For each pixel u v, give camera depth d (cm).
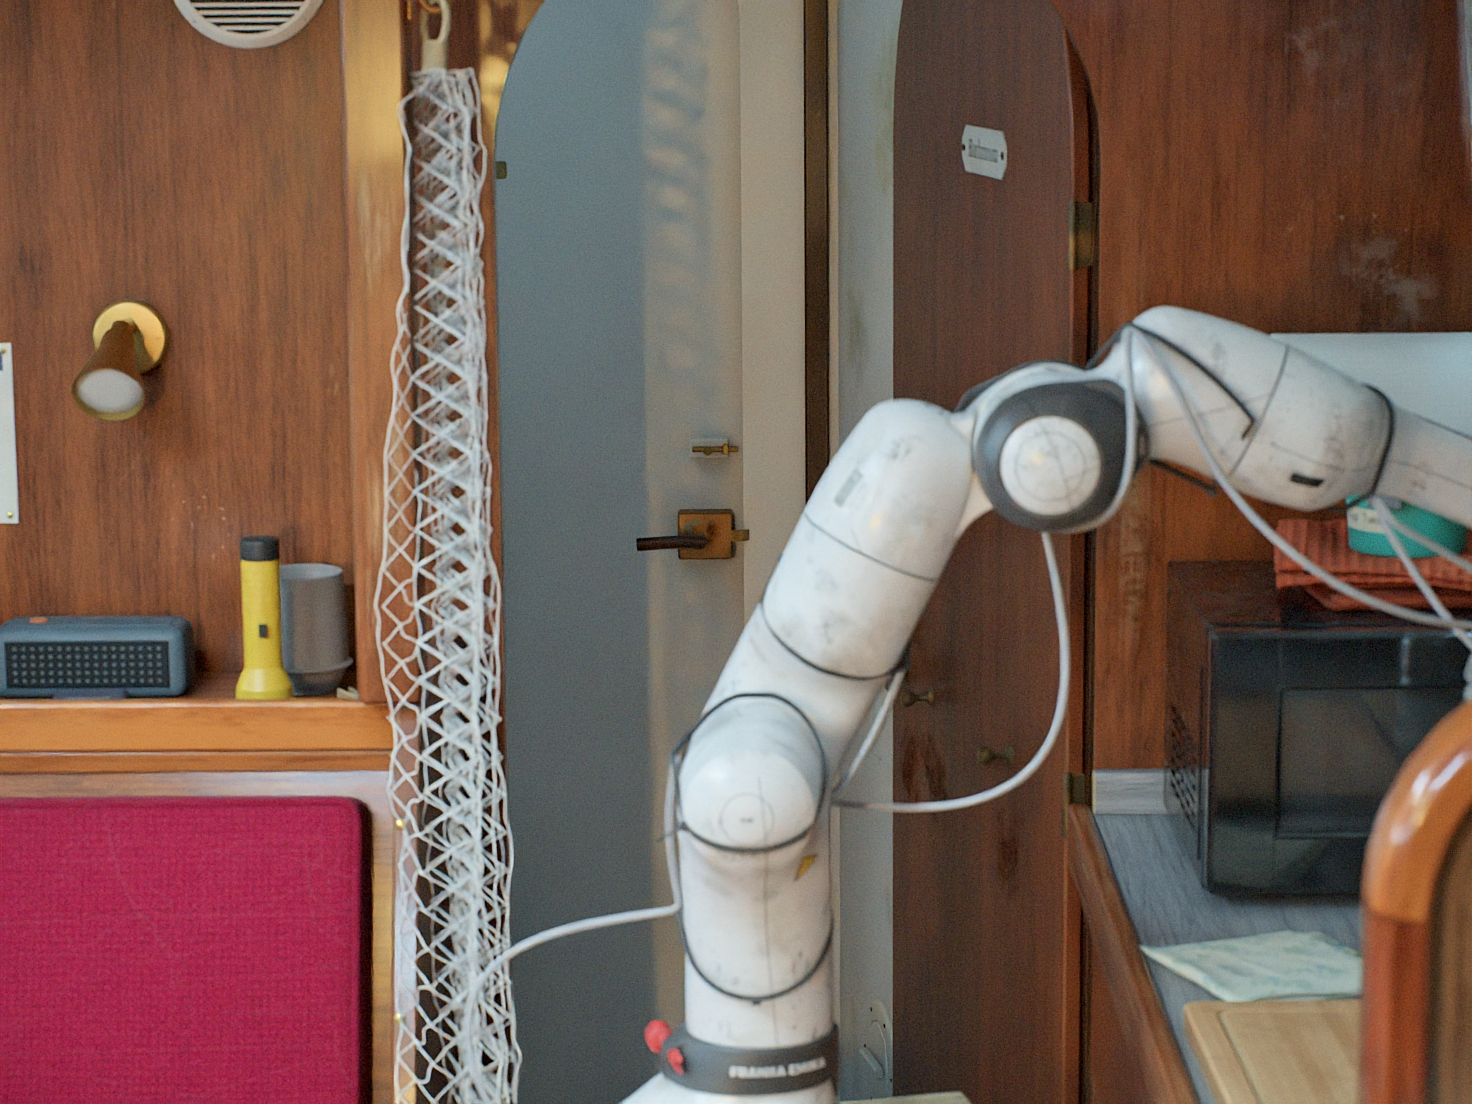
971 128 347.1
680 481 426.9
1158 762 320.8
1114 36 308.5
